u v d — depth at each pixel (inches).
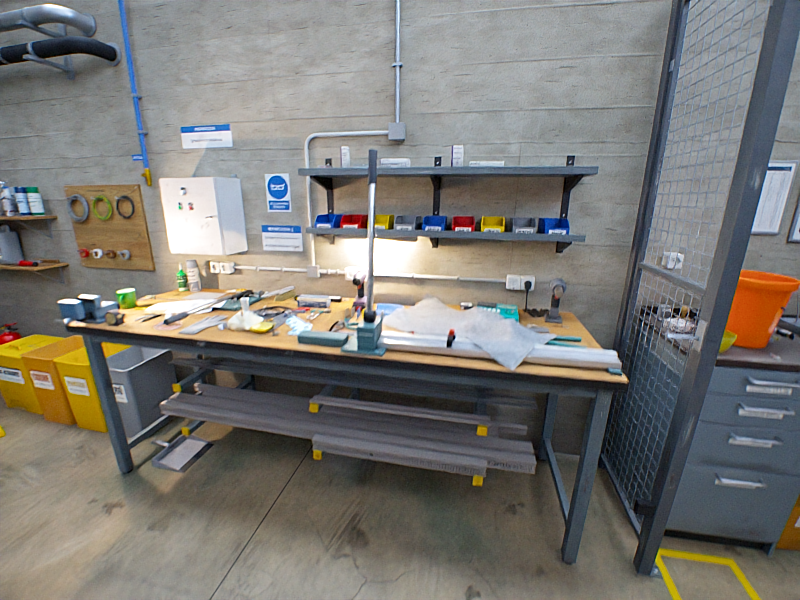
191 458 77.82
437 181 67.47
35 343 95.44
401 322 63.87
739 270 39.72
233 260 85.12
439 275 75.48
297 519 63.59
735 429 50.73
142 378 81.97
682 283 48.82
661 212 63.50
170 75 75.72
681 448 46.87
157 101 78.01
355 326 62.53
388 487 71.11
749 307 50.25
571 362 46.96
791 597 49.56
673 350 55.66
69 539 58.26
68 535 58.97
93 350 64.88
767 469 51.30
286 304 75.10
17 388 91.43
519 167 57.99
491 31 61.35
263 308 71.51
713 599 49.86
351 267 78.60
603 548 58.17
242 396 78.08
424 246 74.44
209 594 50.74
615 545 58.65
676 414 47.32
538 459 78.97
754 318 50.31
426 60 64.76
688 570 54.17
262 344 54.50
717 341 42.29
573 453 80.32
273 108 73.07
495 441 64.18
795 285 47.62
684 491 55.03
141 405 82.22
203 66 73.68
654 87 58.58
